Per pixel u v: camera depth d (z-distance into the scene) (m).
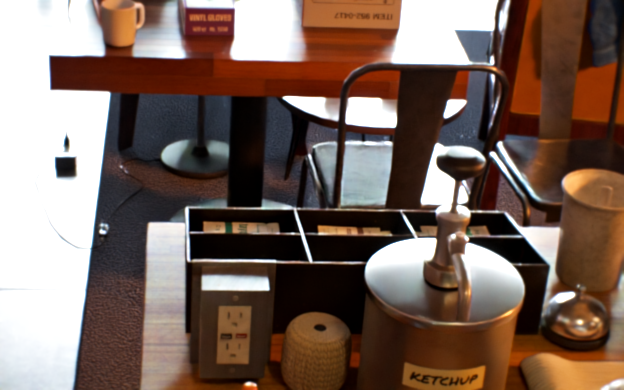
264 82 3.060
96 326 3.324
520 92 3.842
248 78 3.051
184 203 3.931
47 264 3.595
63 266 3.591
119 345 3.256
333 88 3.083
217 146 4.234
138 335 3.300
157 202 3.925
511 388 1.436
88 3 3.287
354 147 3.331
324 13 3.232
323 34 3.202
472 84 4.898
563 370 1.430
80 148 4.239
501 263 1.343
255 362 1.387
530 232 1.753
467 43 5.275
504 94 2.858
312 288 1.474
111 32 3.023
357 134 4.443
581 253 1.602
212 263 1.377
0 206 3.865
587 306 1.507
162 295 1.556
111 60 3.000
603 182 1.647
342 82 3.077
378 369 1.306
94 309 3.392
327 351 1.362
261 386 1.409
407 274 1.310
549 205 3.131
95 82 3.023
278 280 1.465
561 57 3.397
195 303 1.400
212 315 1.353
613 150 3.417
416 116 2.881
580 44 3.395
